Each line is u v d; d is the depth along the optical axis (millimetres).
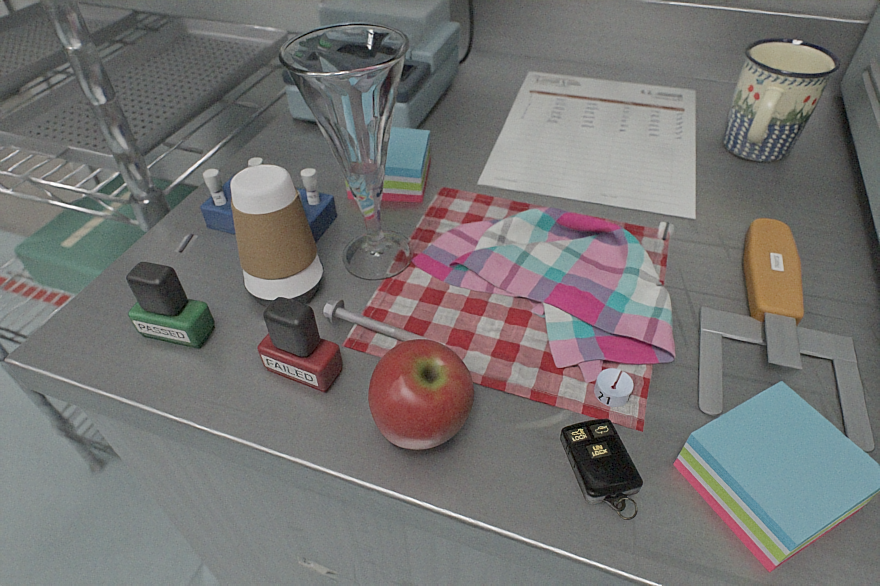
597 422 389
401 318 474
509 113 711
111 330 472
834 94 729
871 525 349
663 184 600
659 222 558
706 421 402
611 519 355
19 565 1243
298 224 448
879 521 351
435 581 508
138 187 588
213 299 495
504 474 377
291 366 413
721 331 452
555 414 408
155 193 606
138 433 519
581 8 764
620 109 713
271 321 390
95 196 612
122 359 450
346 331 467
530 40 815
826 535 346
